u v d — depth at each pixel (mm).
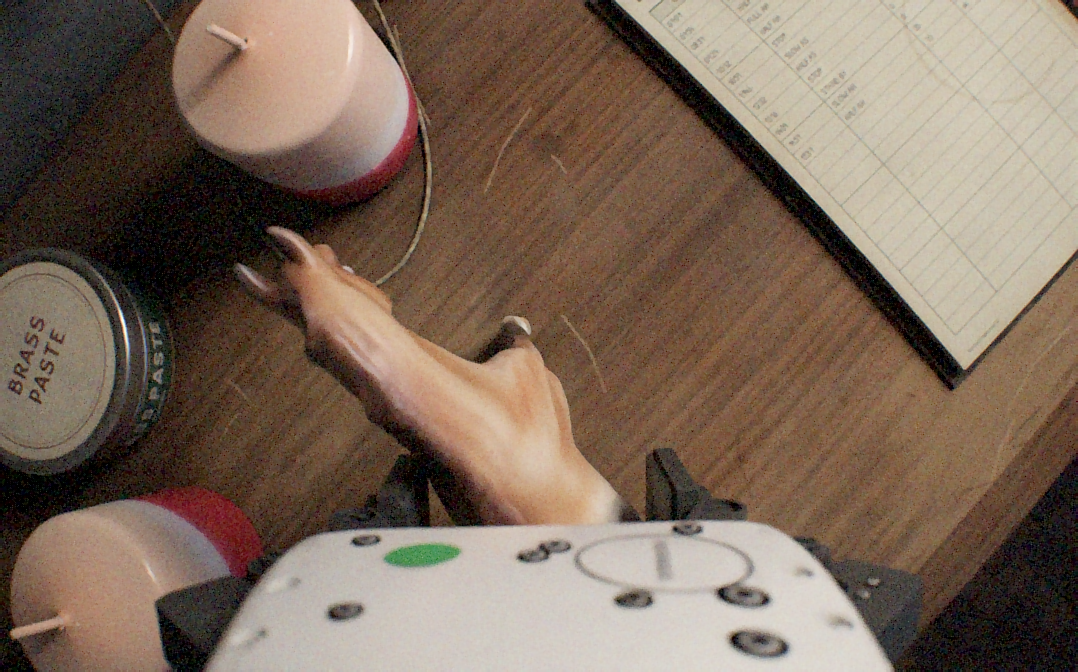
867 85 314
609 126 331
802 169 315
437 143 335
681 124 329
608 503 219
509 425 204
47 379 302
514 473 200
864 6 316
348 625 108
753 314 324
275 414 336
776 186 322
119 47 344
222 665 100
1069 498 1166
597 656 97
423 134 334
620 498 227
